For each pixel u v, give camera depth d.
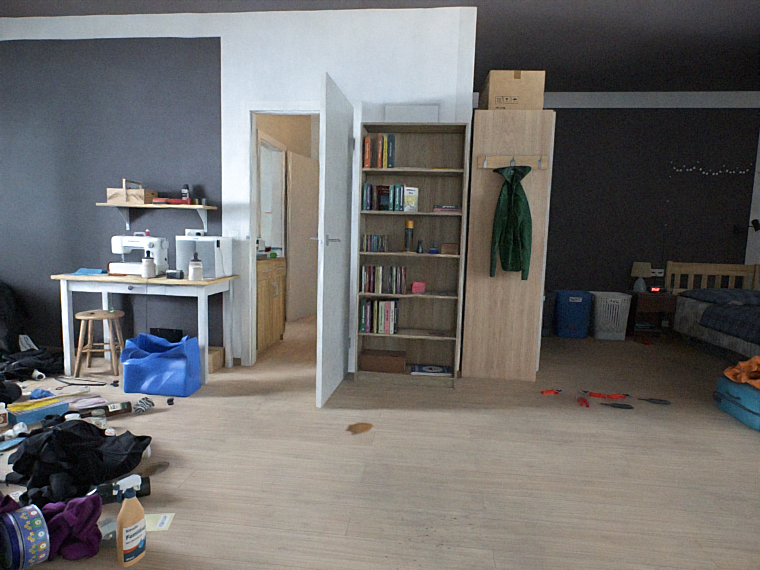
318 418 2.914
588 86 5.283
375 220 3.727
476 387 3.593
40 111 3.971
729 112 5.340
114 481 2.132
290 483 2.157
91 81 3.895
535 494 2.122
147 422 2.783
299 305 6.144
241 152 3.805
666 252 5.572
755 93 5.291
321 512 1.941
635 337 5.357
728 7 3.419
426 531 1.836
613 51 4.278
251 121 3.796
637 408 3.241
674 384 3.807
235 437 2.616
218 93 3.789
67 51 3.890
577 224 5.650
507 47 4.255
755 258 5.472
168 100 3.840
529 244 3.576
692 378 3.988
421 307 3.760
